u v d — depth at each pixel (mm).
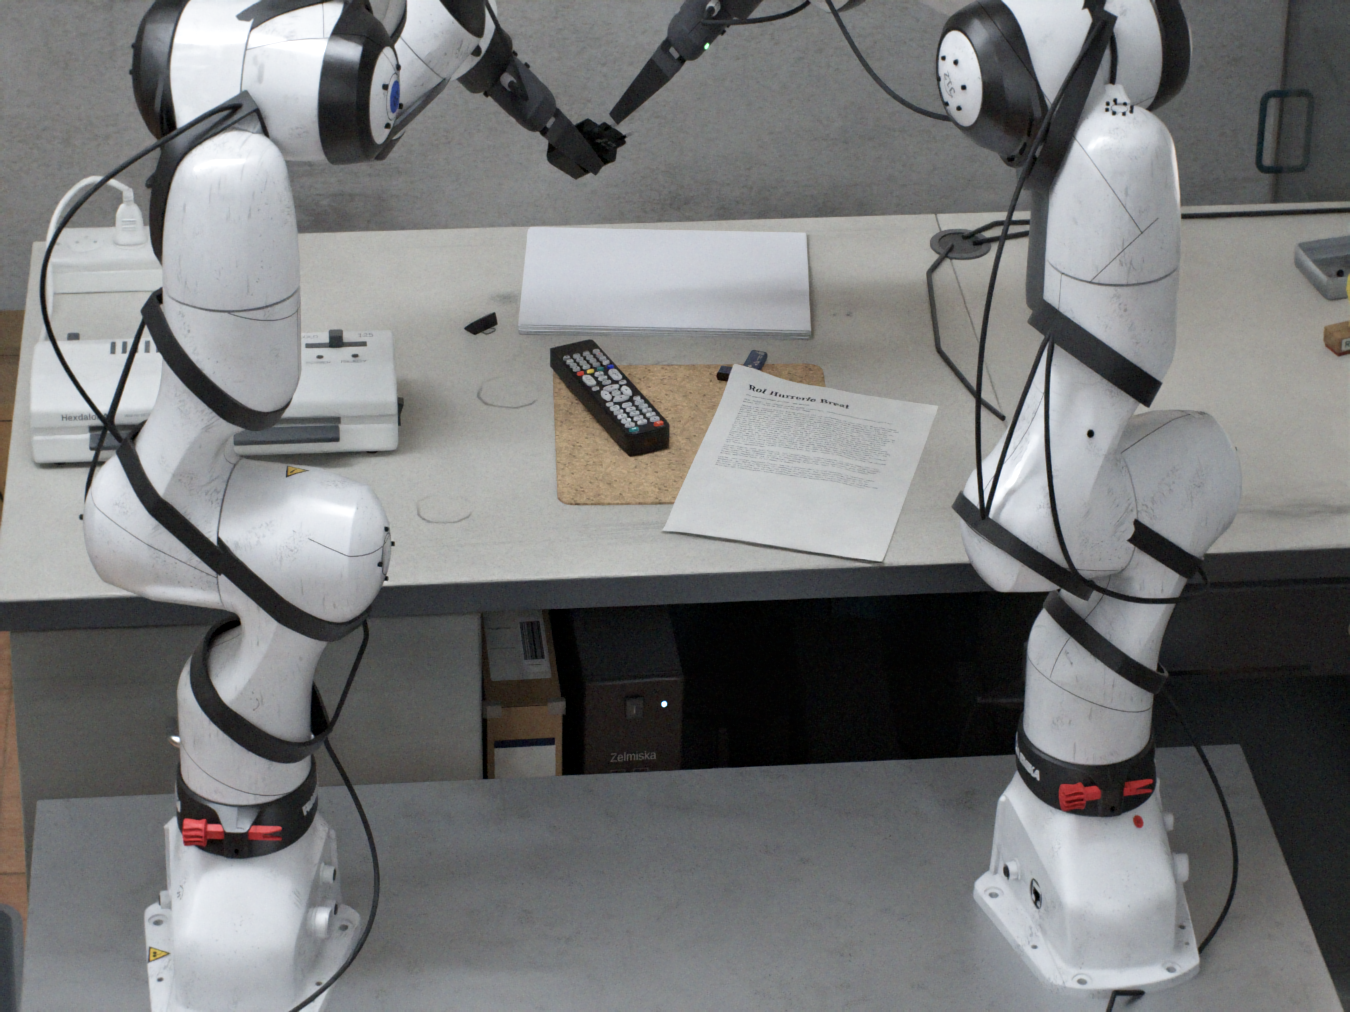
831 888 3298
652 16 5285
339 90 2956
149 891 3277
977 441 3029
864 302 3904
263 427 3010
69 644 3428
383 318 3855
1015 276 3960
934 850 3349
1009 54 3000
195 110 2979
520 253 3983
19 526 3498
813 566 3466
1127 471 3104
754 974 3194
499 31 3456
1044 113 3011
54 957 3196
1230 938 3248
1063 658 3171
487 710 3677
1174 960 3205
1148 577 3147
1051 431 3071
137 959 3196
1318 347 3839
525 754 3704
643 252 3969
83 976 3175
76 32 5208
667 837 3358
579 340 3823
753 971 3197
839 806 3403
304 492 3031
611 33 5289
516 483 3581
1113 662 3157
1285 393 3756
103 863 3310
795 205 5427
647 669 3696
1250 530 3532
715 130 5366
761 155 5389
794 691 3950
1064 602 3188
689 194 5403
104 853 3322
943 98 3063
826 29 5320
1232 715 4215
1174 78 3078
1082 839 3193
